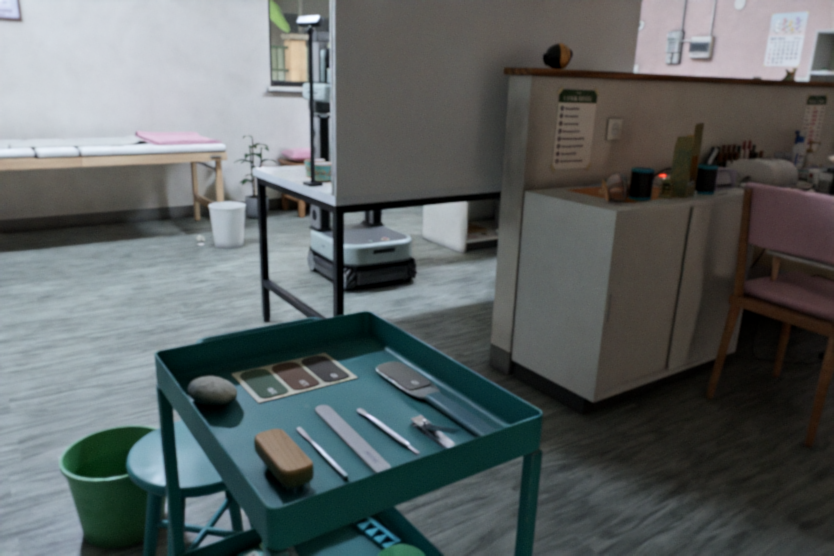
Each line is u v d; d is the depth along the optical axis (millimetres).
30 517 1768
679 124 2920
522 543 836
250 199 5350
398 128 2436
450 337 3087
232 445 785
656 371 2578
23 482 1914
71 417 2275
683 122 2932
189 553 1018
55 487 1896
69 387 2485
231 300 3481
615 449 2192
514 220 2544
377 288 3757
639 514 1865
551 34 2729
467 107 2587
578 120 2554
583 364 2369
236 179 5529
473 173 2690
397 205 2542
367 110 2345
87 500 1606
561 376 2469
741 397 2589
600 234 2220
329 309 3398
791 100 3395
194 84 5142
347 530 1146
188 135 4974
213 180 5422
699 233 2465
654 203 2317
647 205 2275
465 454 726
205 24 5074
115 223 5080
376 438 810
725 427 2357
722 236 2561
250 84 5389
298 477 683
